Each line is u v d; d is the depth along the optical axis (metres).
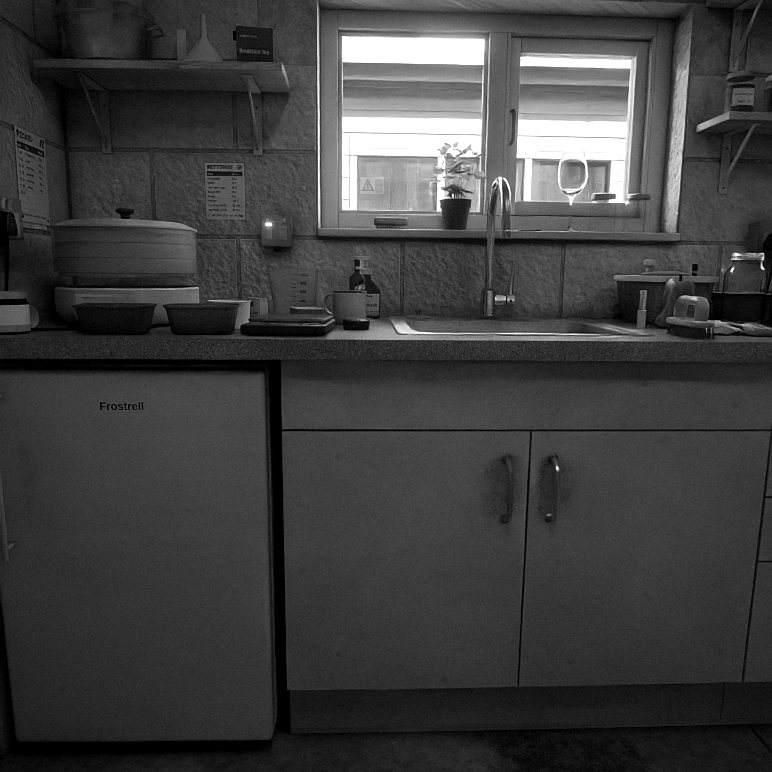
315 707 1.510
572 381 1.333
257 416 1.305
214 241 1.825
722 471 1.378
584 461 1.363
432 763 1.428
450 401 1.331
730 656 1.454
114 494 1.321
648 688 1.533
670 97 1.903
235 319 1.356
